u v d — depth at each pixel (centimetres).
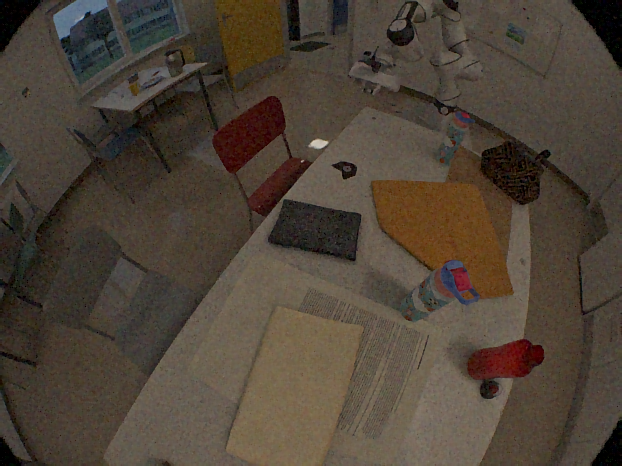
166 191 172.9
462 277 30.1
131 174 190.8
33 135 111.1
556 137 151.0
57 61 90.4
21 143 99.7
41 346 101.7
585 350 79.9
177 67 135.3
